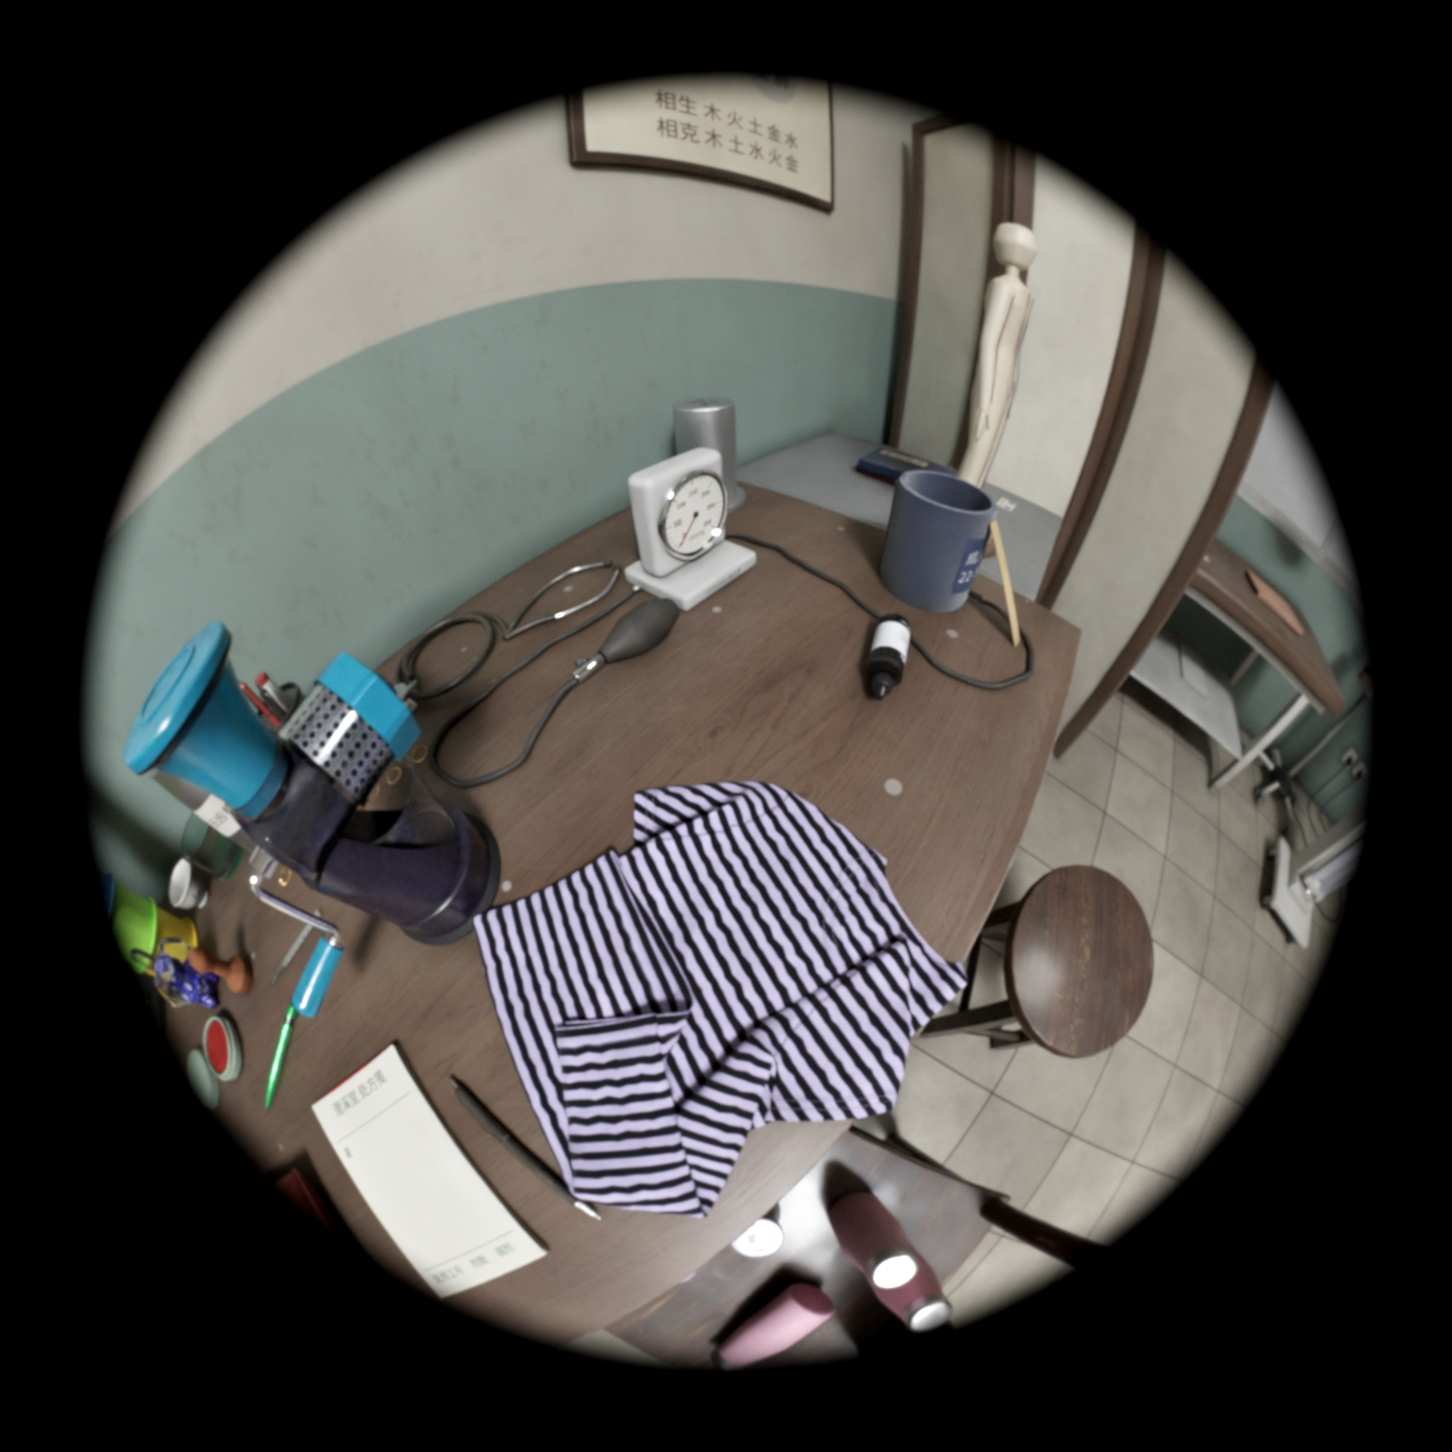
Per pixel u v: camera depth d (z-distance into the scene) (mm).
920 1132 626
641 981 263
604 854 326
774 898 300
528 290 341
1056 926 500
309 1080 179
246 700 133
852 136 353
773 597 509
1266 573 803
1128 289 371
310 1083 178
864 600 503
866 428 1120
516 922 286
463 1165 166
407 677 425
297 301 152
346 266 166
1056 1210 397
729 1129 195
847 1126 200
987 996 801
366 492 356
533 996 253
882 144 393
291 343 181
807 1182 327
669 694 422
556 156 205
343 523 352
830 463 839
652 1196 161
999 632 468
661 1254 142
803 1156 189
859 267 676
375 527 389
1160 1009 656
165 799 243
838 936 280
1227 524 868
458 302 293
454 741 397
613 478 630
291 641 359
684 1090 219
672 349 548
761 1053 221
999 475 864
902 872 308
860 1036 233
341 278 172
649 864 304
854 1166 334
